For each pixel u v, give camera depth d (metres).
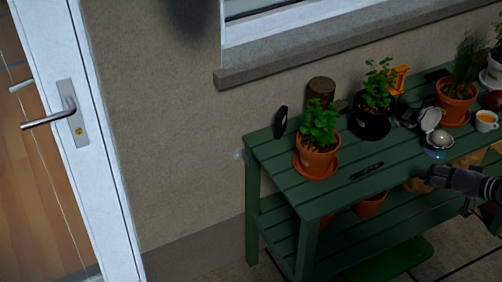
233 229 2.062
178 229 1.904
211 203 1.897
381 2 1.768
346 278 2.127
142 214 1.762
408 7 1.744
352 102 1.825
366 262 2.175
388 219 1.919
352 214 1.935
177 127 1.586
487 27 1.997
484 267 2.187
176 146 1.635
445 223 2.345
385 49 1.803
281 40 1.615
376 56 1.805
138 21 1.302
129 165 1.594
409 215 1.931
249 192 1.872
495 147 2.457
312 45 1.596
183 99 1.528
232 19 1.566
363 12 1.724
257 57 1.555
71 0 1.195
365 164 1.621
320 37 1.625
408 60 1.901
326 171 1.585
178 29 1.370
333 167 1.608
